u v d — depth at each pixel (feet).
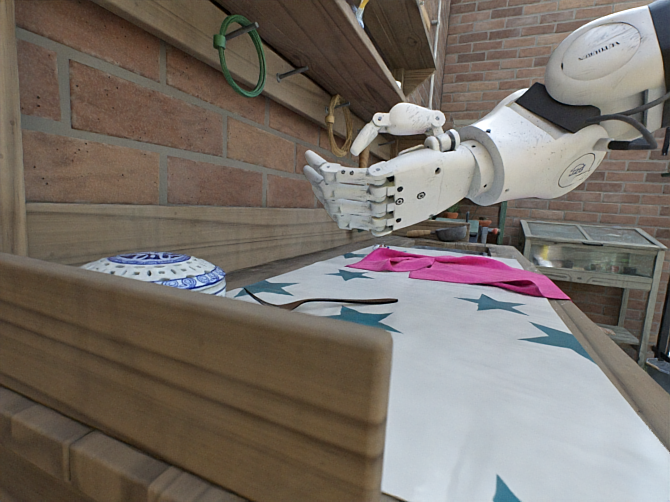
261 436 0.406
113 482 0.472
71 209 1.016
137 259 0.843
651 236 7.228
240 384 0.410
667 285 7.585
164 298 0.450
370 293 1.464
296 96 2.115
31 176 1.015
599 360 0.935
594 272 7.108
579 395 0.735
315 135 2.684
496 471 0.503
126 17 1.135
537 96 1.069
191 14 1.330
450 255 2.878
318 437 0.375
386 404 0.371
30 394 0.594
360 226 1.123
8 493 0.694
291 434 0.389
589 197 8.207
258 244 1.920
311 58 2.053
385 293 1.472
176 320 0.441
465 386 0.741
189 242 1.452
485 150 1.016
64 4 1.042
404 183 0.965
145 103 1.323
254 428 0.409
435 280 1.805
